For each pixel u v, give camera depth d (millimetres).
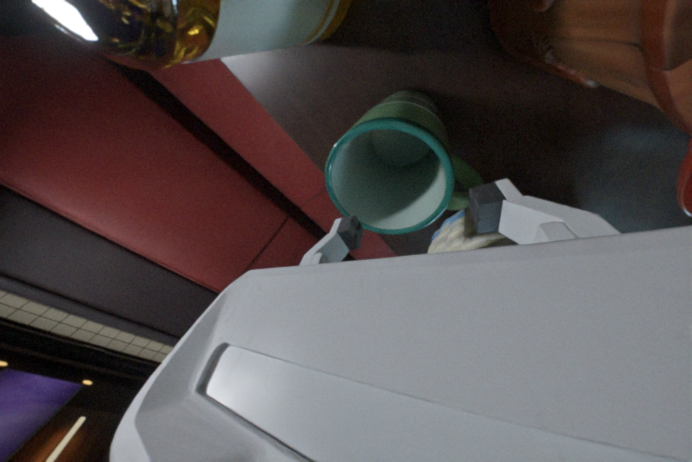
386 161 207
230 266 535
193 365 64
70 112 383
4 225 316
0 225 314
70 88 390
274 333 60
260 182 729
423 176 165
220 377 60
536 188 179
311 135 218
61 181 355
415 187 166
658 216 160
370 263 63
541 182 173
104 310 379
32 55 362
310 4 91
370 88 162
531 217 59
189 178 513
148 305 423
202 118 594
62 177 357
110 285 389
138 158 446
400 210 158
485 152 170
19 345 3095
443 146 88
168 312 444
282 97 194
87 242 381
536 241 55
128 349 4315
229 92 490
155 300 433
